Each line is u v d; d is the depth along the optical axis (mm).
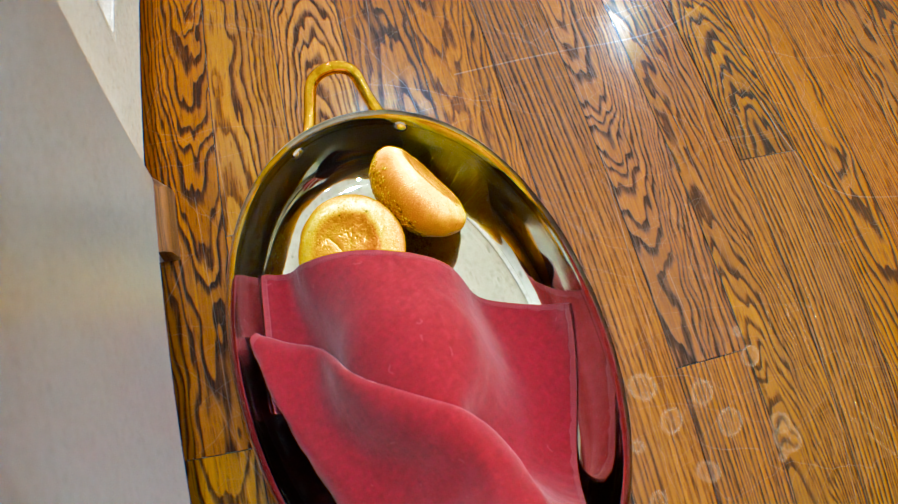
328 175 551
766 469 484
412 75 603
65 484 211
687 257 546
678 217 559
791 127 598
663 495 477
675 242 551
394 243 490
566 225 553
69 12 317
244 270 495
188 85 594
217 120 581
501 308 522
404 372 443
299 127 580
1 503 166
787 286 539
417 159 553
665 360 514
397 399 436
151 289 377
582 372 494
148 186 413
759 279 541
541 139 582
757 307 532
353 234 494
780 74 620
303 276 499
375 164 499
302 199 545
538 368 506
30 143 238
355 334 459
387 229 490
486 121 587
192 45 611
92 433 247
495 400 472
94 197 306
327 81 598
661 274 540
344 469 458
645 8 642
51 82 268
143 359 335
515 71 608
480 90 599
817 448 490
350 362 459
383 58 609
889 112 611
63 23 291
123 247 339
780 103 607
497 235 542
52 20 277
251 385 468
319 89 595
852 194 574
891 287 541
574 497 451
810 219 563
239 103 588
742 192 570
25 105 237
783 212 564
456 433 428
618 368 451
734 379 510
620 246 548
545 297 520
